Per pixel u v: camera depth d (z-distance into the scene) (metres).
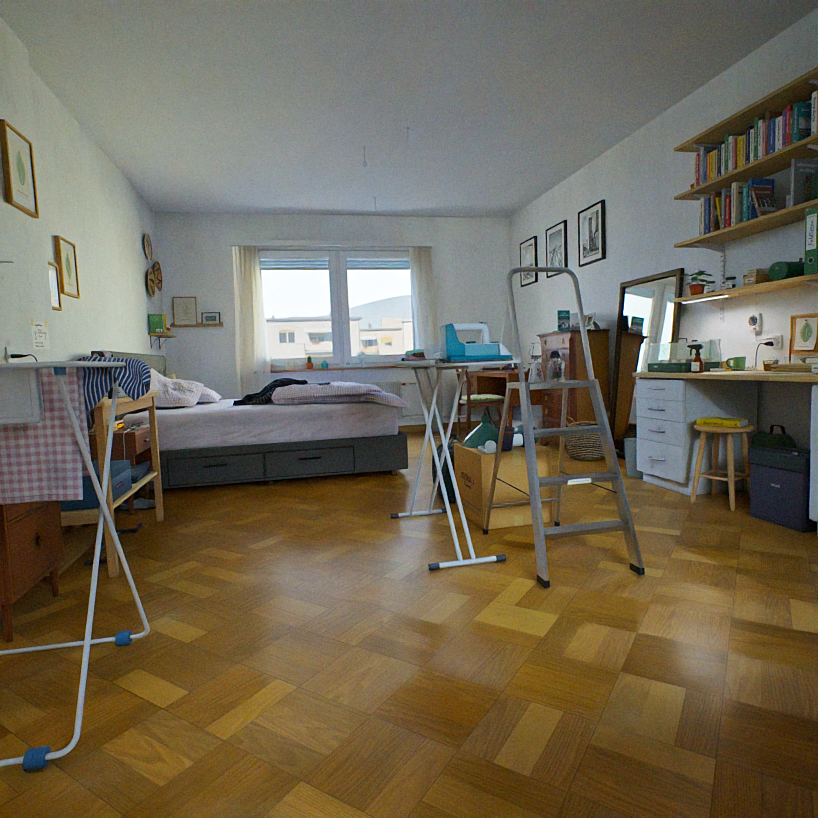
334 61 3.301
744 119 3.241
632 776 1.159
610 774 1.167
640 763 1.194
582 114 4.161
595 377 4.966
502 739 1.287
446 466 3.383
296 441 4.148
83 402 1.427
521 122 4.260
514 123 4.273
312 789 1.158
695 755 1.212
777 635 1.703
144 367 1.587
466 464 3.072
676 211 4.108
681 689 1.450
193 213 6.325
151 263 5.929
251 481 4.069
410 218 6.867
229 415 4.044
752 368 3.515
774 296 3.327
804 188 2.902
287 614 1.983
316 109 3.909
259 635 1.835
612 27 3.069
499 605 1.987
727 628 1.758
